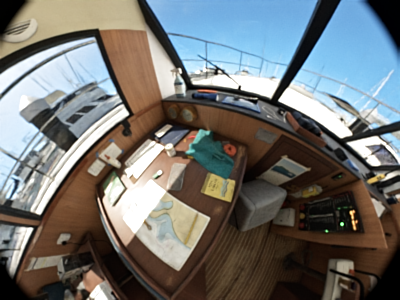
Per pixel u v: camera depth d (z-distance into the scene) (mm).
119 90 313
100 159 345
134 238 186
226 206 287
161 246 180
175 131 612
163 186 363
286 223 400
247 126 414
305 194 308
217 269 387
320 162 183
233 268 363
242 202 383
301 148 254
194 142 514
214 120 519
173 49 376
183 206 296
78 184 202
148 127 649
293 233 277
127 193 328
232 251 531
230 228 749
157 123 721
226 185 342
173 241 198
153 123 680
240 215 385
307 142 214
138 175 398
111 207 261
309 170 262
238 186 319
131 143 551
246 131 440
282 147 340
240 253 490
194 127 658
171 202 308
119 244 140
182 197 327
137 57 278
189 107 536
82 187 226
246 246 537
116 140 429
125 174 384
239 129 460
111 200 274
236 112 393
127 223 223
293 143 279
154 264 123
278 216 565
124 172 394
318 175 214
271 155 424
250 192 431
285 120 327
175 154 483
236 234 680
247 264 359
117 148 451
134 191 339
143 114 554
